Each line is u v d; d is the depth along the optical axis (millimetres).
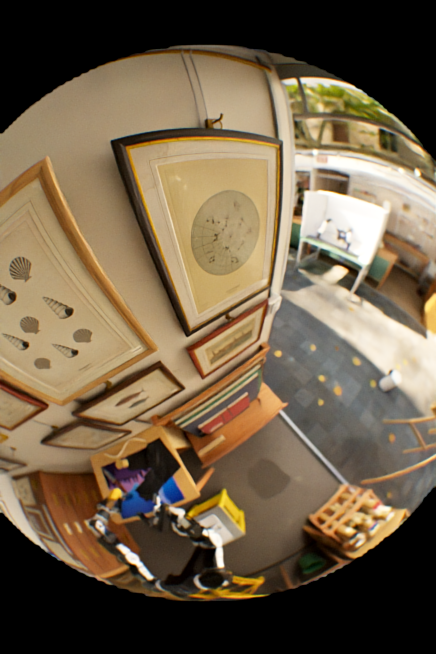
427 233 1289
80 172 139
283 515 713
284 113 171
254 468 1113
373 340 1660
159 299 387
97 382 387
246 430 1127
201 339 548
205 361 660
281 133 215
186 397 880
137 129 132
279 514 731
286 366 1766
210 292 437
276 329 2160
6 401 211
